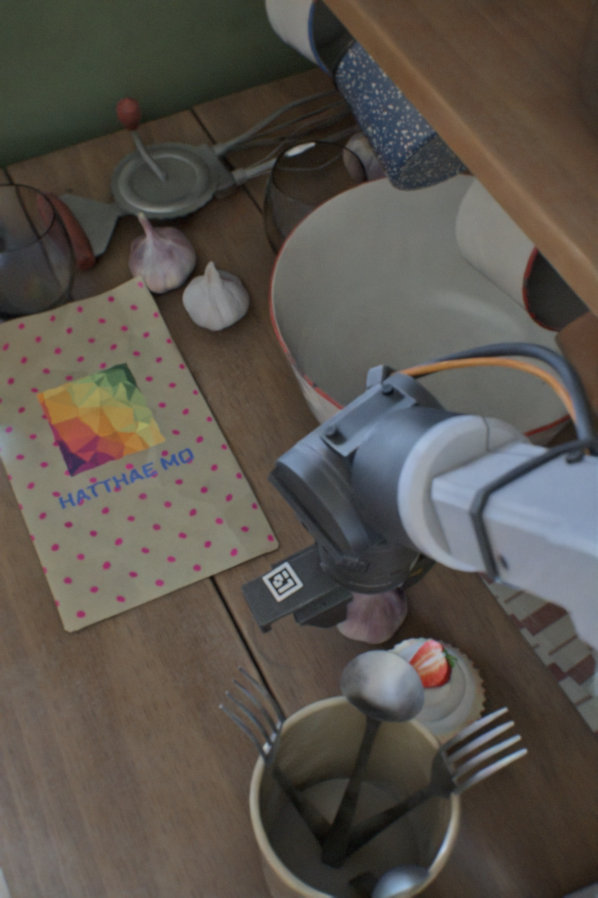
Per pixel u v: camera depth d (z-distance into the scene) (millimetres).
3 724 675
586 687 686
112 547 746
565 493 327
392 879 493
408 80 522
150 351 845
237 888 621
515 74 513
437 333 848
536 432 656
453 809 526
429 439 393
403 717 542
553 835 639
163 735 672
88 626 714
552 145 484
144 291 863
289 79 1044
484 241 611
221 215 937
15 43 904
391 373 491
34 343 833
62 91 961
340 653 704
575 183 470
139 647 705
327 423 478
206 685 691
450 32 532
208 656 702
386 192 791
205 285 830
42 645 706
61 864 628
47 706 682
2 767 660
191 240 919
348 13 554
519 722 679
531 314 596
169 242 859
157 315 861
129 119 921
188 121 1008
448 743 527
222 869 627
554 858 632
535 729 676
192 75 1014
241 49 1017
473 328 844
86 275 895
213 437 798
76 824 641
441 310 850
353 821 639
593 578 286
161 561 740
